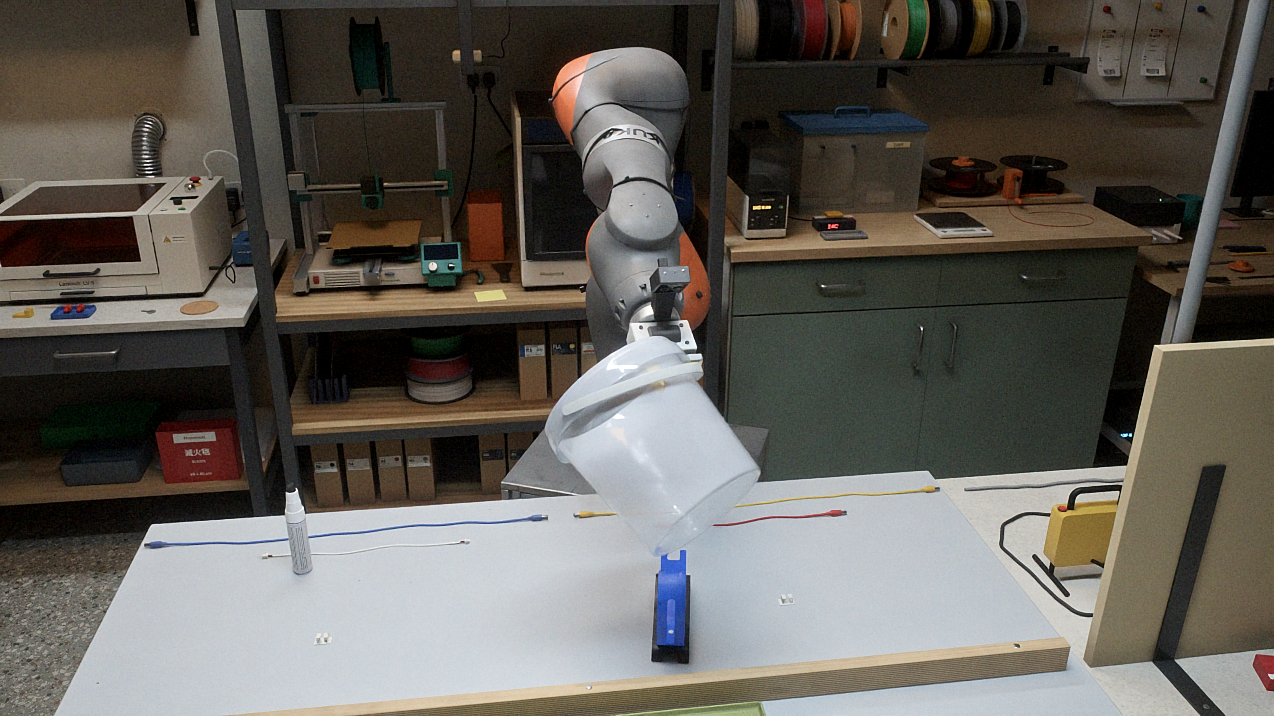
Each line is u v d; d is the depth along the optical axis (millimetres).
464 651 1367
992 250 2783
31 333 2459
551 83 3043
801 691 1285
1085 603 1497
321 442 2734
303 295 2709
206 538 1606
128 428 3006
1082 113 3312
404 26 2923
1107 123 3338
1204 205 1155
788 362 2857
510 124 3074
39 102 2867
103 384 3217
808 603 1463
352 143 3032
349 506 2923
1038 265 2845
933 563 1553
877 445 3006
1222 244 3159
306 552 1509
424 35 2940
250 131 2407
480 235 2944
